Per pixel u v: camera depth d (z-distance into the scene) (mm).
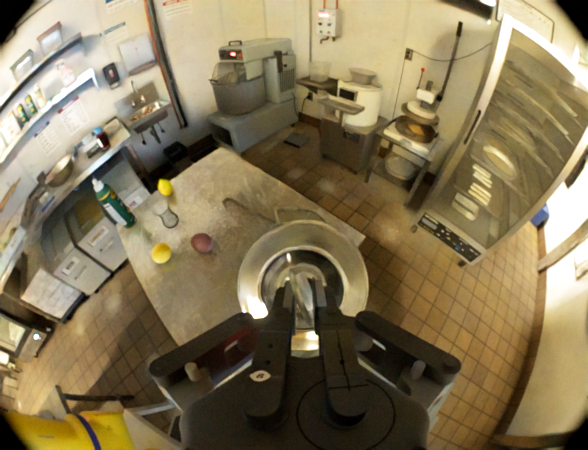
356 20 1225
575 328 413
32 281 700
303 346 165
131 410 449
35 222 678
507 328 1058
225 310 508
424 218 1408
